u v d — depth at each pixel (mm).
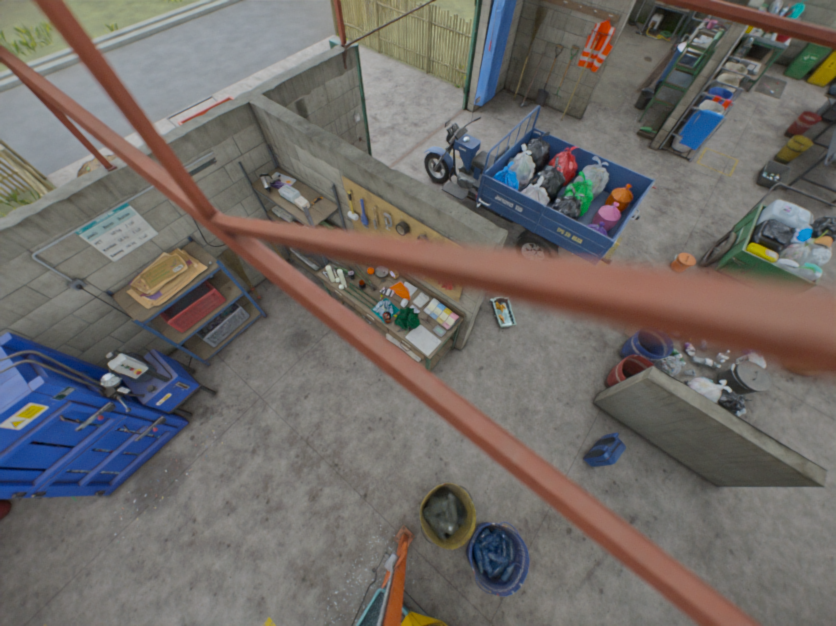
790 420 3687
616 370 3618
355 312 4023
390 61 7421
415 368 539
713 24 6651
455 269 213
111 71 457
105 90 468
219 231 682
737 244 4193
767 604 2912
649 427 3383
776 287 117
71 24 406
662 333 143
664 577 411
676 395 2802
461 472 3392
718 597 405
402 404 3720
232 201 3488
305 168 3263
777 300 115
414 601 2744
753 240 3994
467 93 6284
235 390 3774
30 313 2643
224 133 3039
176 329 3435
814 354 109
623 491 3326
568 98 6298
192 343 3898
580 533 3150
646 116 6504
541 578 2981
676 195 5425
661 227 5076
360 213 3119
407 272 261
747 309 119
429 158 5201
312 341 4081
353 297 3405
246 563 3007
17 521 3141
